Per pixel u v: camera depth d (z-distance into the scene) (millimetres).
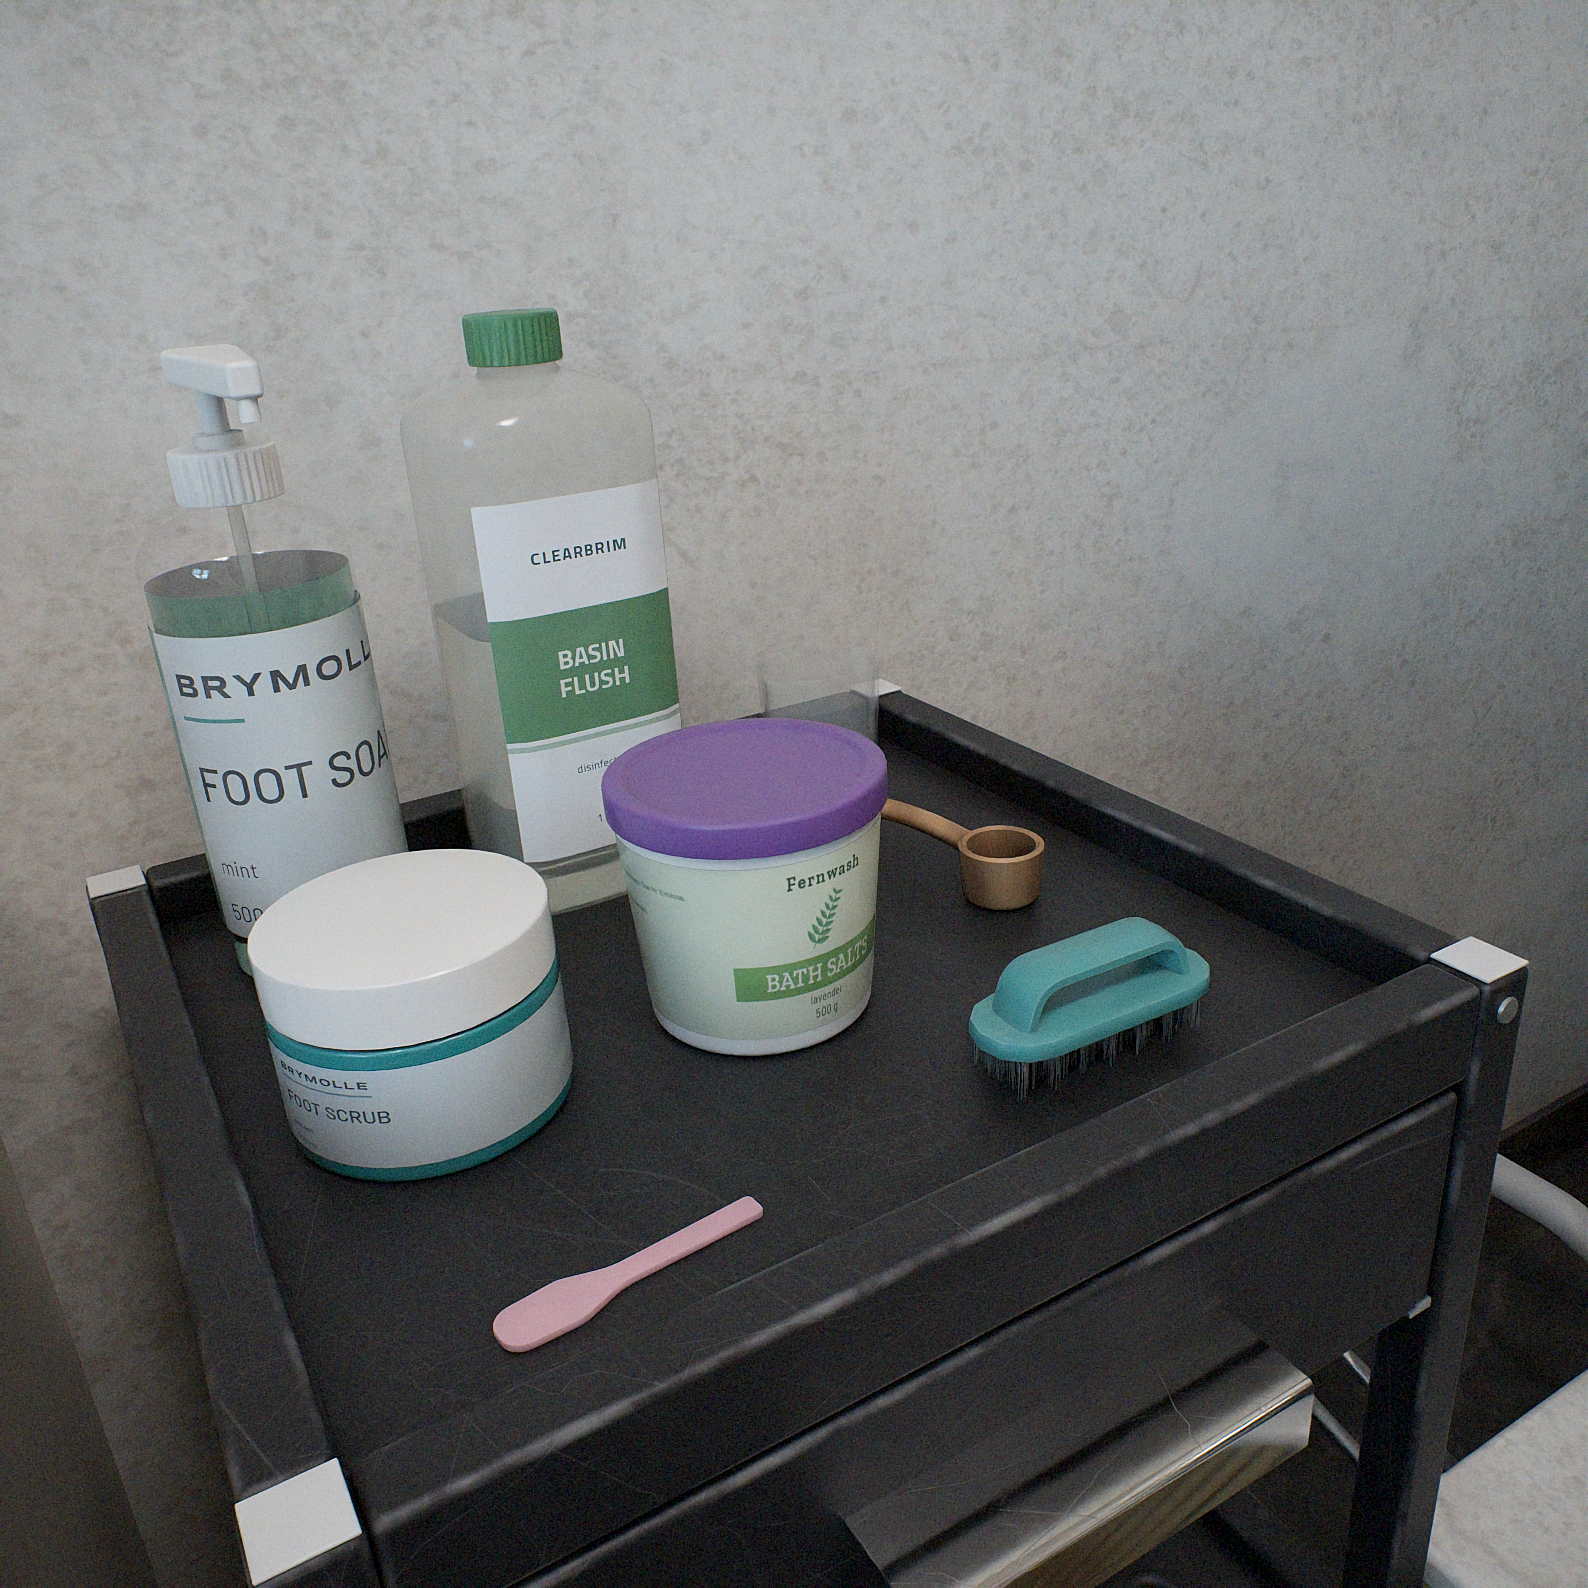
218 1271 327
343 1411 309
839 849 404
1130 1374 369
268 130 543
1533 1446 609
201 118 530
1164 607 881
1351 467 931
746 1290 311
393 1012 359
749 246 661
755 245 662
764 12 629
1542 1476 595
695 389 669
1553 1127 1378
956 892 523
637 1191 373
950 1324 329
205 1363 302
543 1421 280
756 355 680
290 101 544
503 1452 274
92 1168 637
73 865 591
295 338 571
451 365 607
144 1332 676
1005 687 833
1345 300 878
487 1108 380
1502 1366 1166
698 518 692
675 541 690
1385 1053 392
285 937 384
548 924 396
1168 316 807
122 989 456
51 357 529
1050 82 717
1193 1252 375
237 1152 400
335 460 594
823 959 417
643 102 614
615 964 488
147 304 540
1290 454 896
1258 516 899
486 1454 274
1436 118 869
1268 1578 576
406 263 584
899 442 739
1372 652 1005
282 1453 277
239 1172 364
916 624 783
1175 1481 341
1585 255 988
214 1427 713
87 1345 663
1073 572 832
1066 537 820
